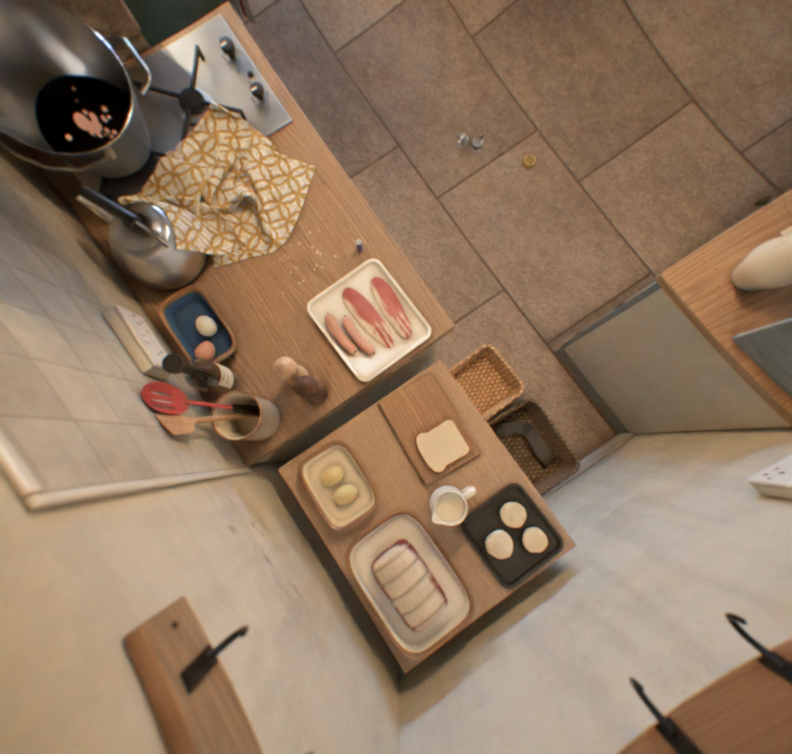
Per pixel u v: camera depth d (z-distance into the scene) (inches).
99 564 21.09
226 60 49.47
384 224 85.35
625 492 55.63
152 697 19.40
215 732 20.32
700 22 88.88
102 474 24.22
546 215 85.08
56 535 20.19
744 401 49.59
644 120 87.09
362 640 45.07
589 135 86.97
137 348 36.46
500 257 84.14
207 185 46.20
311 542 48.95
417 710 41.27
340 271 46.68
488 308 82.86
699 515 41.44
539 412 75.98
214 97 48.99
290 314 46.14
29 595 17.97
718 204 84.73
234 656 25.52
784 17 88.32
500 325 82.40
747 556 33.62
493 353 77.38
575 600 40.67
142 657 19.59
